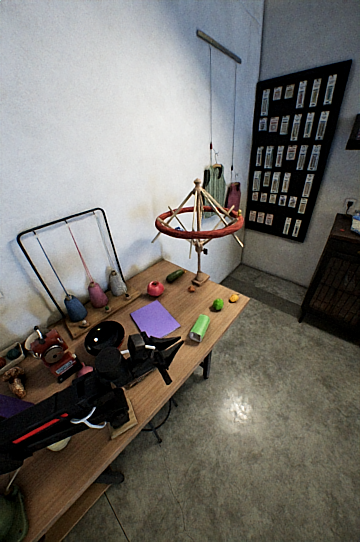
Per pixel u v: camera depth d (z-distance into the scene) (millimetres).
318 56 1183
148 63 794
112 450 464
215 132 1344
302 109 1405
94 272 1007
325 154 1437
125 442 483
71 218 817
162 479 890
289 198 1843
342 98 1189
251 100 1557
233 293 1010
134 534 717
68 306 841
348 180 1432
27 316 801
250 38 1250
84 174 790
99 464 437
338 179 1482
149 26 727
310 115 1357
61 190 743
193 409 1199
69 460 444
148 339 494
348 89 1165
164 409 1213
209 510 772
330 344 1487
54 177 705
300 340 1566
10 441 305
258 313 1904
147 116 903
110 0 589
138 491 851
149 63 798
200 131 1224
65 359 640
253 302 2050
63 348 655
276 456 925
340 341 1495
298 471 854
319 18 1072
